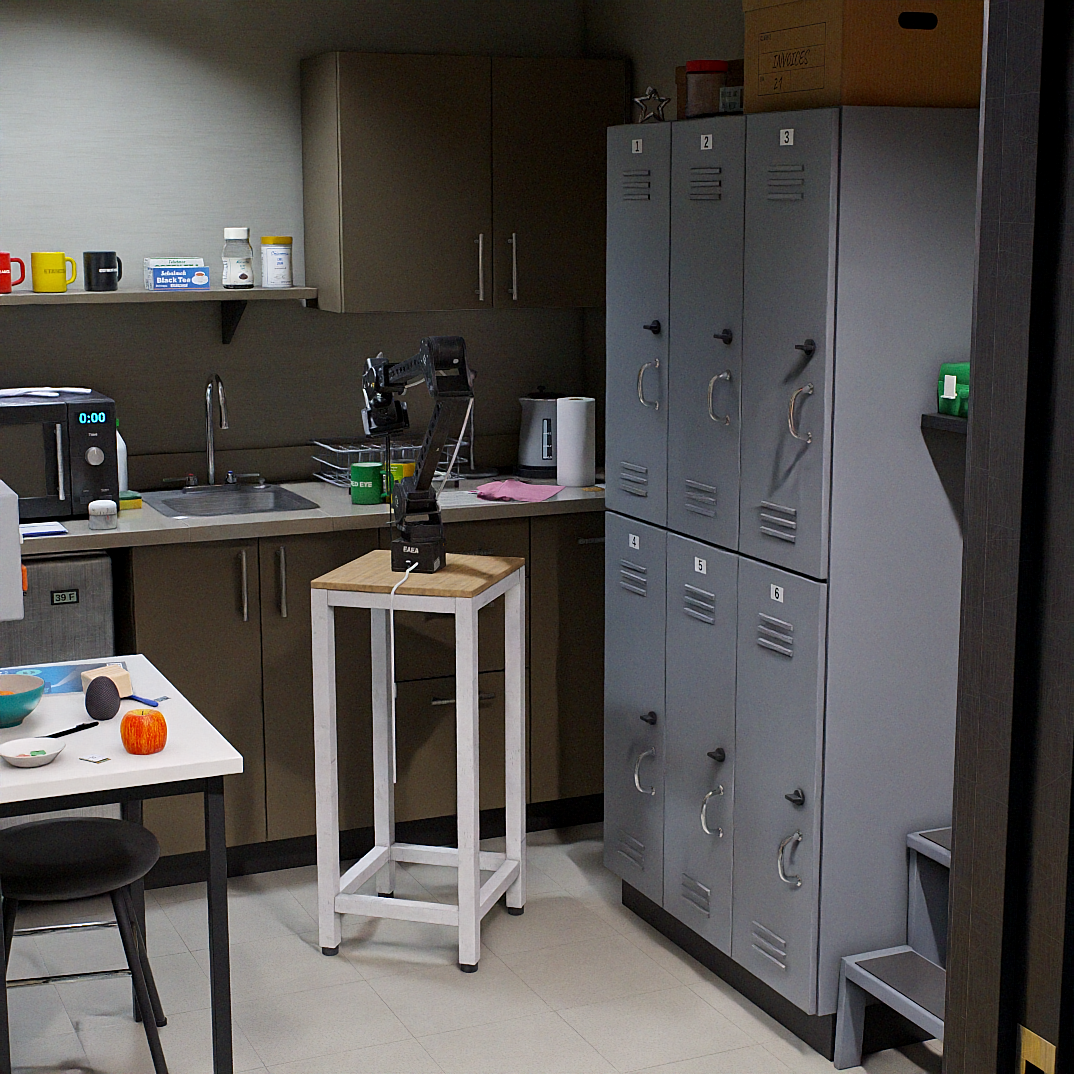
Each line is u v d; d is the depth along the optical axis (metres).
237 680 4.404
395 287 4.680
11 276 4.604
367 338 5.008
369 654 4.531
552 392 5.044
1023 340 1.199
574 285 4.882
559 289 4.866
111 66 4.621
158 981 3.946
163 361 4.793
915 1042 3.648
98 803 2.949
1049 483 1.204
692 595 3.837
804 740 3.474
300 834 4.533
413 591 3.870
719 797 3.795
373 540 4.488
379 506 4.539
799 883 3.523
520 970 4.000
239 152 4.786
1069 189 1.166
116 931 4.218
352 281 4.632
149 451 4.815
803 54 3.430
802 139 3.329
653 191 3.864
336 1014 3.785
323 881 4.048
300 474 4.977
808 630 3.433
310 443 4.990
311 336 4.943
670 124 3.777
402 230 4.664
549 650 4.732
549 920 4.278
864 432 3.369
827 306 3.297
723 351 3.645
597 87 4.818
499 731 4.711
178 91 4.698
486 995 3.874
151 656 4.309
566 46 5.107
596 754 4.838
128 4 4.614
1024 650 1.233
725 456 3.669
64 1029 3.718
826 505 3.362
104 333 4.719
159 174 4.712
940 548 3.480
